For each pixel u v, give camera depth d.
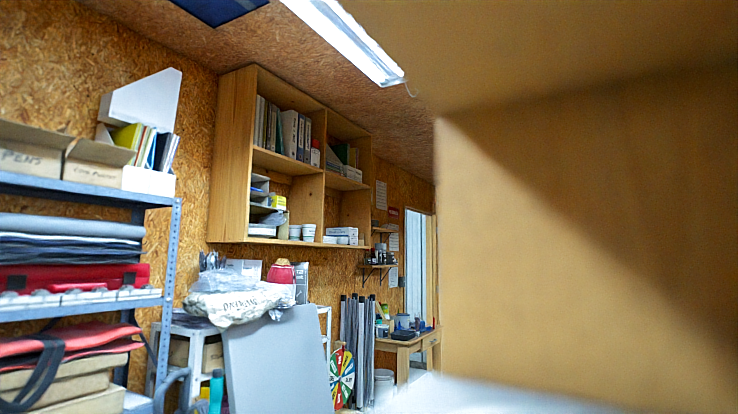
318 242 2.271
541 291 0.321
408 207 4.209
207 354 1.481
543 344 0.315
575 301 0.307
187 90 1.846
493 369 0.332
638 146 0.300
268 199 1.958
